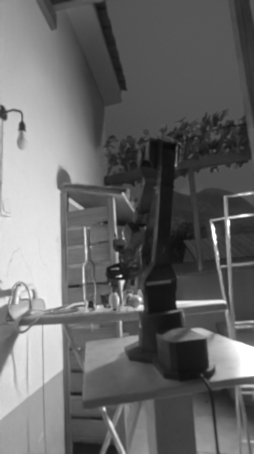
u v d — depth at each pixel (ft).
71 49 8.595
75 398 5.777
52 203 6.177
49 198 6.045
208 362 1.530
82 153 8.759
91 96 10.575
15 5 5.310
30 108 5.541
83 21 8.808
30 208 5.184
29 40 5.769
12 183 4.658
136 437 6.159
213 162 10.271
